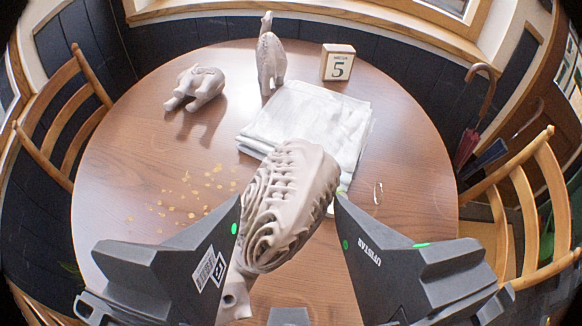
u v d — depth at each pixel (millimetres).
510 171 399
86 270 187
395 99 409
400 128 363
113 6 472
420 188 297
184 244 71
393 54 550
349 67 396
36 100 263
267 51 321
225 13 544
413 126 369
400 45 519
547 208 833
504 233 373
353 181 299
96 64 533
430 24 511
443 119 690
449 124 694
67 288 412
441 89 590
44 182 375
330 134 321
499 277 321
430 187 299
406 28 452
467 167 719
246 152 308
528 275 221
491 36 414
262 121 329
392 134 353
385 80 445
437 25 526
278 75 354
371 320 73
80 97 454
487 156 618
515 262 837
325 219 267
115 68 645
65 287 401
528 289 685
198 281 68
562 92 304
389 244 73
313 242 250
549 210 844
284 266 233
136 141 318
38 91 288
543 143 277
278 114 338
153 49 662
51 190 412
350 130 327
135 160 297
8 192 169
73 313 389
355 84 424
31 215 293
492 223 1017
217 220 90
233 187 284
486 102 451
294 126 325
